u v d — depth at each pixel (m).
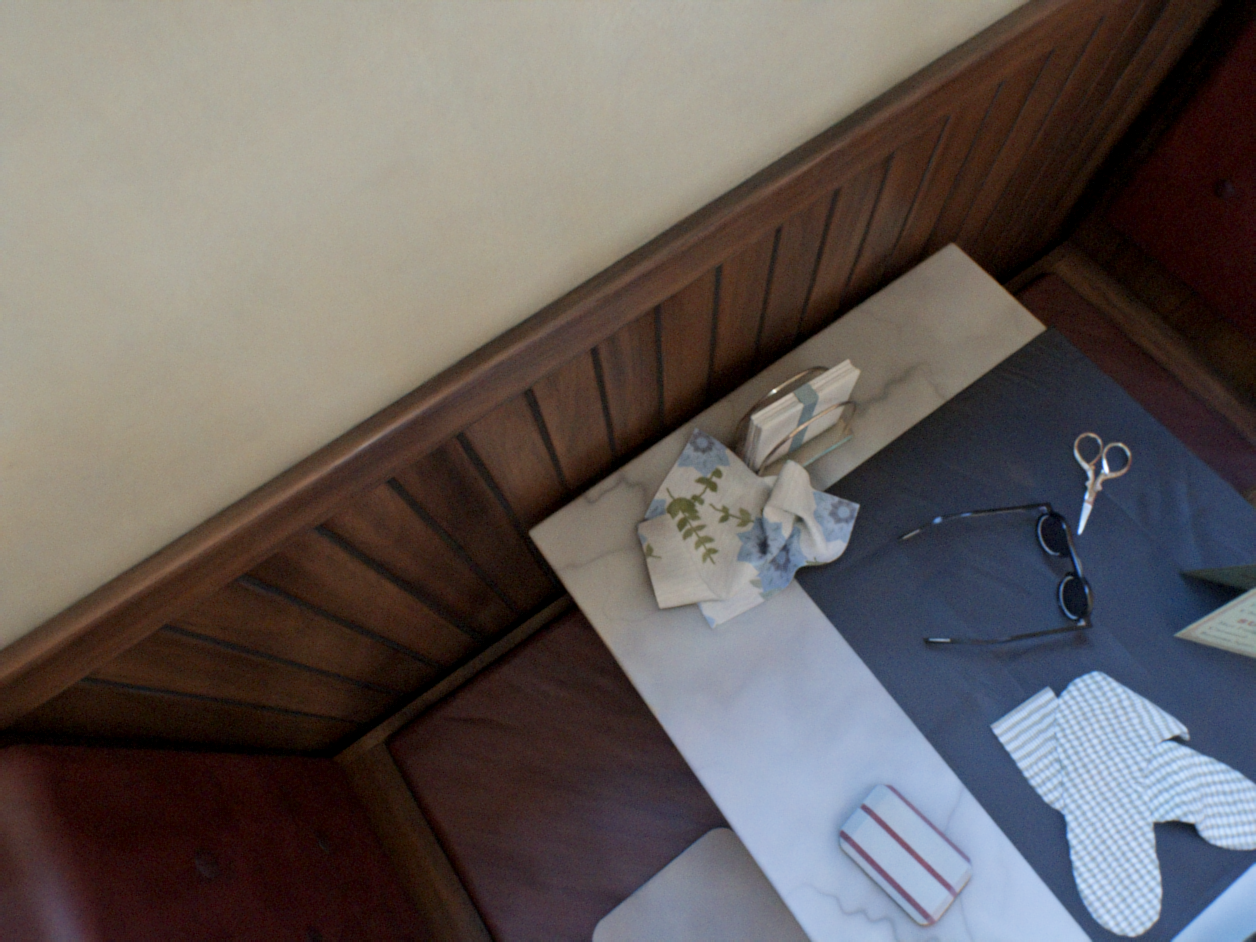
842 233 0.759
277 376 0.449
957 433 0.825
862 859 0.672
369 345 0.476
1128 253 1.183
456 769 0.998
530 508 0.828
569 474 0.819
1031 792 0.697
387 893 0.807
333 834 0.779
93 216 0.314
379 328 0.470
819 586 0.776
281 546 0.552
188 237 0.347
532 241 0.492
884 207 0.770
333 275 0.415
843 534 0.792
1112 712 0.708
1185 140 0.954
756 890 0.923
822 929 0.671
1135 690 0.722
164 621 0.537
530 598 1.087
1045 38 0.651
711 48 0.453
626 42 0.411
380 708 1.066
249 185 0.345
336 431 0.524
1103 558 0.768
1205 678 0.722
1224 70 0.874
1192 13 0.862
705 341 0.763
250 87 0.312
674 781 0.976
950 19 0.583
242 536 0.514
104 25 0.266
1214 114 0.909
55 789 0.474
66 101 0.277
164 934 0.482
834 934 0.669
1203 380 1.160
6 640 0.487
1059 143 0.934
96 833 0.483
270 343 0.426
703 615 0.774
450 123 0.384
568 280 0.549
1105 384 0.834
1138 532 0.775
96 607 0.492
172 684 0.655
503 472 0.719
